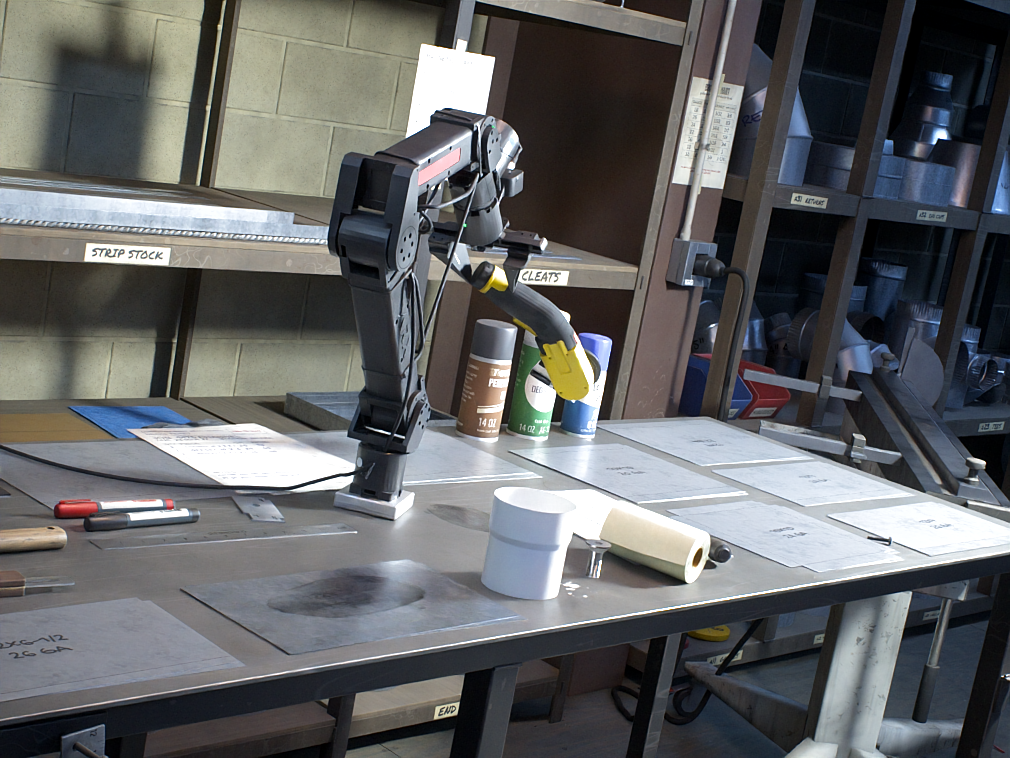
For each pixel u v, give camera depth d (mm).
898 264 5410
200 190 3576
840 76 5334
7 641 1408
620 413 3725
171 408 3660
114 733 1366
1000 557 2421
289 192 3918
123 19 3492
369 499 1981
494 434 2483
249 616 1570
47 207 2691
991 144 4584
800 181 4112
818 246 5497
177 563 1686
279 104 3829
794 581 2033
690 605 1864
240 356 3943
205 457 2094
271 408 3834
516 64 4270
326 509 1972
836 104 5358
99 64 3482
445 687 3628
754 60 4097
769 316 5408
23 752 1303
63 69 3428
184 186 3597
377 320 1884
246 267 2901
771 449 2795
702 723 4021
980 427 4939
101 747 1327
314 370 4114
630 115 4000
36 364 3564
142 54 3546
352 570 1761
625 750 3772
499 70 4265
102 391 3704
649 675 3017
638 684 4204
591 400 2613
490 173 2053
